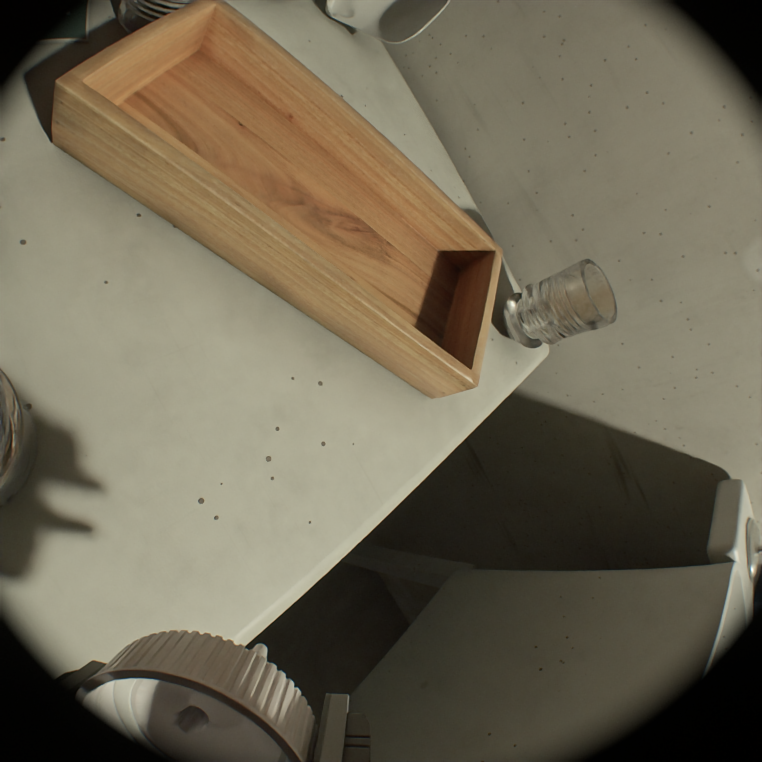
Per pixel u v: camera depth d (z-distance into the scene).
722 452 0.392
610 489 0.503
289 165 0.293
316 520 0.239
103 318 0.201
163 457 0.200
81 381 0.187
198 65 0.269
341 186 0.320
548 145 0.400
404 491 0.286
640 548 0.502
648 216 0.364
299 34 0.364
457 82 0.435
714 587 0.284
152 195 0.217
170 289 0.227
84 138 0.193
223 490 0.213
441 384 0.295
